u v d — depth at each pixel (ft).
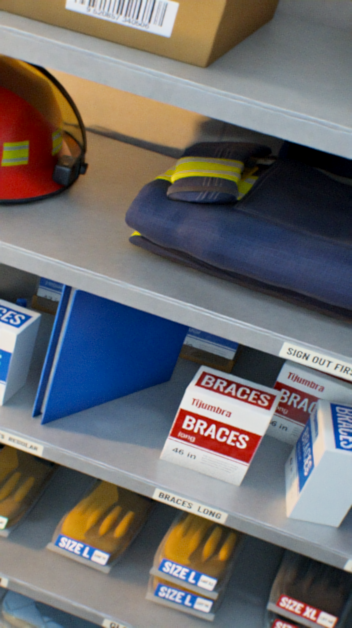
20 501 5.430
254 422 4.224
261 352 5.597
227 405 4.215
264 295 3.942
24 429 4.517
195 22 3.298
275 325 3.739
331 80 3.616
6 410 4.614
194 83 3.211
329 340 3.725
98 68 3.294
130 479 4.417
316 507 4.302
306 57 3.853
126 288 3.795
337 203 4.109
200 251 3.721
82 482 5.940
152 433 4.698
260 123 3.216
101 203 4.403
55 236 4.010
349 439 4.160
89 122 5.220
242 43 3.833
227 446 4.356
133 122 5.133
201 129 5.028
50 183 4.363
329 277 3.608
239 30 3.683
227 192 3.778
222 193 3.782
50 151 4.330
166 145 5.147
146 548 5.561
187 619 5.164
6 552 5.307
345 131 3.136
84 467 4.473
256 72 3.491
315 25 4.435
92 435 4.585
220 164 4.031
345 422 4.269
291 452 4.631
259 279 3.734
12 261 3.906
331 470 4.140
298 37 4.141
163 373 5.032
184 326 4.845
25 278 5.773
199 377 4.338
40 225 4.071
